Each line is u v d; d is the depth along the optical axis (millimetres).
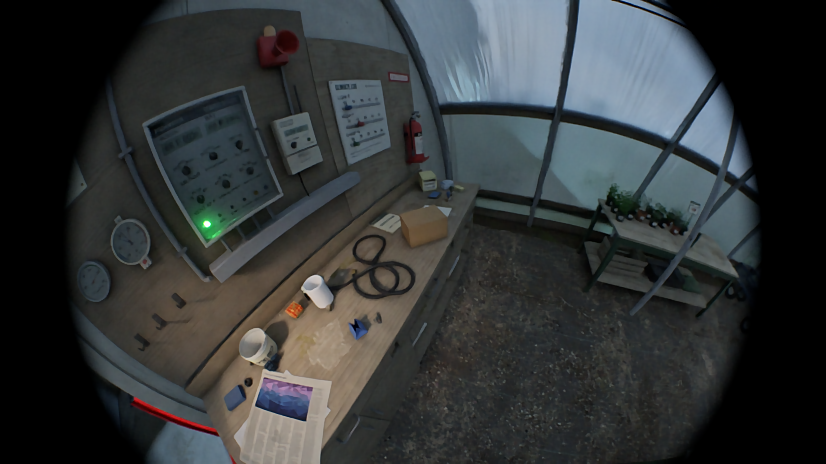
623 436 523
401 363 858
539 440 756
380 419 794
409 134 1386
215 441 683
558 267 1850
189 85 275
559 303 1520
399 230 1181
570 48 716
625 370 879
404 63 1163
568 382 995
